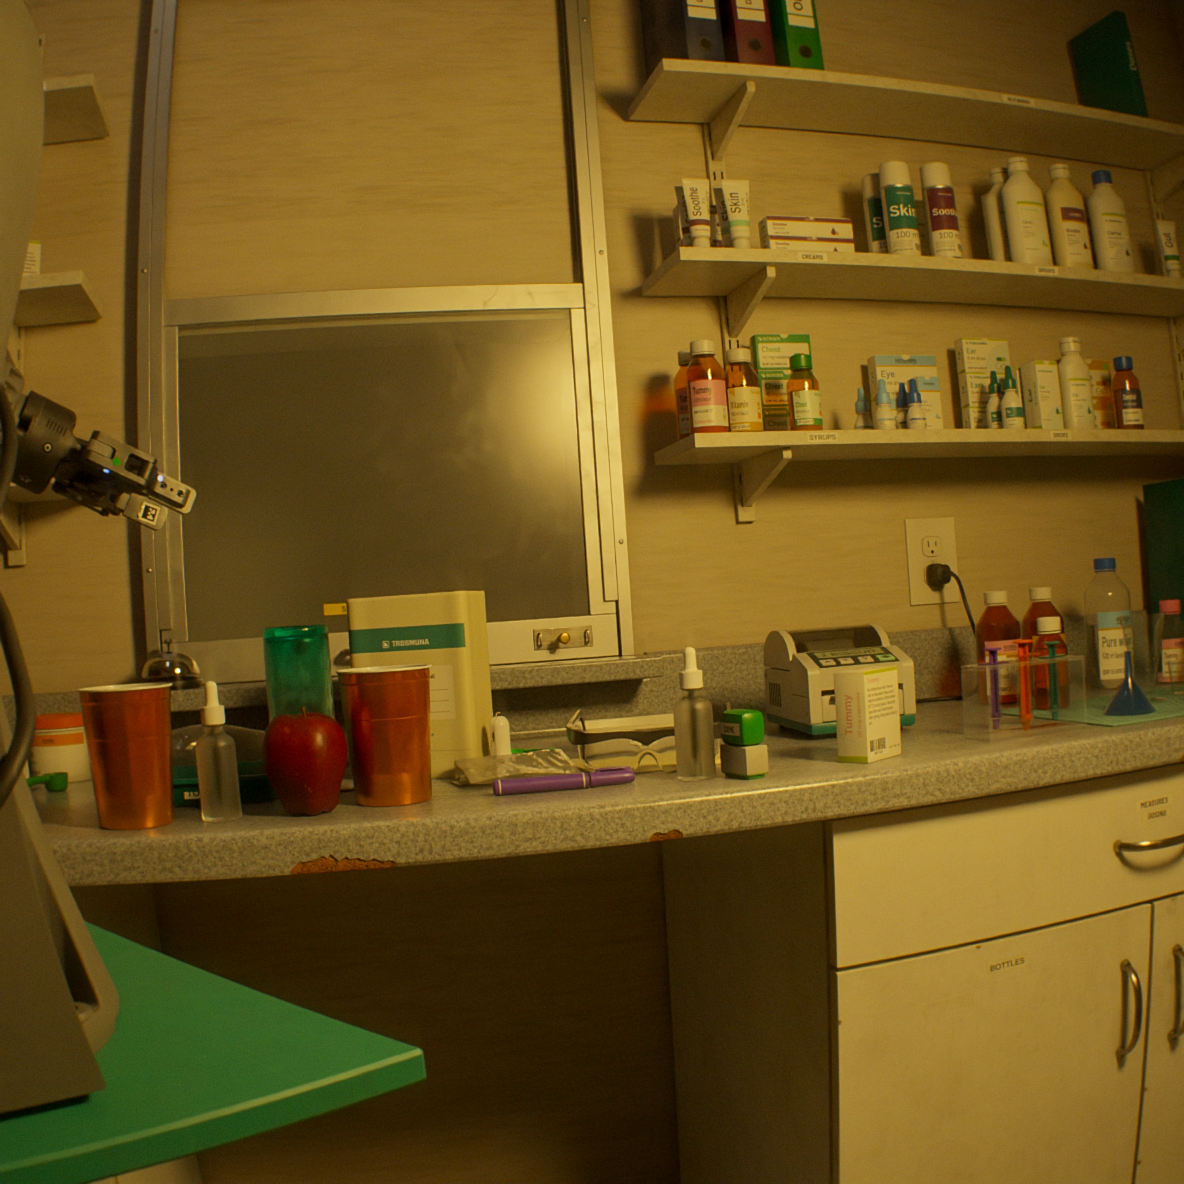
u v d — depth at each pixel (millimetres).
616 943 1730
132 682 1587
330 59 1662
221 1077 355
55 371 1568
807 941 1219
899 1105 1168
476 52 1712
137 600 1591
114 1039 387
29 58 411
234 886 1611
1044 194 1927
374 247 1674
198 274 1617
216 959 1601
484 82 1714
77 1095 321
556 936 1710
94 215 1582
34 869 391
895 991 1168
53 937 393
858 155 1847
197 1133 320
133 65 1595
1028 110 1713
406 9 1689
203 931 1598
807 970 1221
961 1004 1185
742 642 1782
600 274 1712
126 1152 302
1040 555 1901
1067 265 1731
